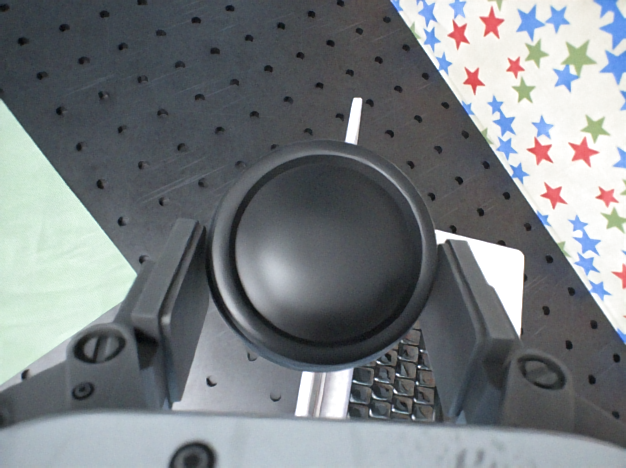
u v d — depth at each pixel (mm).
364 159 123
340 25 648
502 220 620
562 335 594
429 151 624
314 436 60
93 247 504
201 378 493
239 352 508
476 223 611
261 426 60
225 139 569
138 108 556
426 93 648
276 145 584
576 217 578
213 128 569
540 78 526
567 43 479
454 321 112
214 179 553
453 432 62
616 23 429
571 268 623
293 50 621
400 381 521
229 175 558
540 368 94
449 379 113
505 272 584
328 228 118
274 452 57
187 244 114
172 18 596
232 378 499
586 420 90
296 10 639
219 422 60
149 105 560
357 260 118
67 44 558
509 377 90
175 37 590
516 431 64
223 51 599
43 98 536
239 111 582
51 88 540
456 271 116
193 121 566
